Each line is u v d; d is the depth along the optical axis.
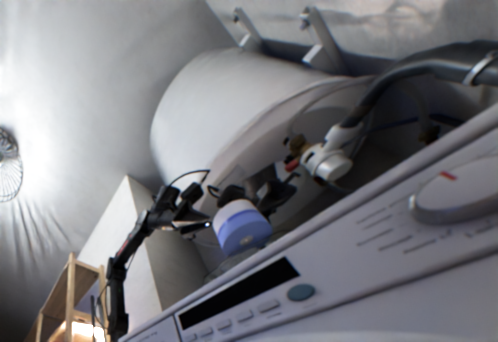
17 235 2.043
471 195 0.155
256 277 0.298
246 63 0.721
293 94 0.532
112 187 1.609
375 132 0.718
